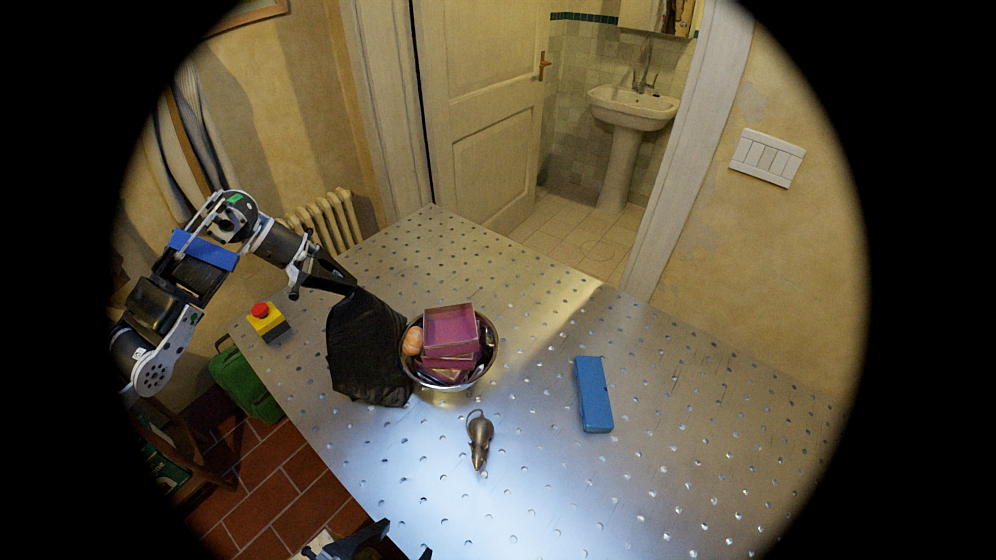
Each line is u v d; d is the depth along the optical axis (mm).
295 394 673
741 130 552
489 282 911
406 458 587
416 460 585
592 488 548
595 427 598
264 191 1138
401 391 666
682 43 1783
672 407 649
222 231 393
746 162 571
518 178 2107
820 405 626
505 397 672
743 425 613
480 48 1344
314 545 682
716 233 690
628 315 824
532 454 592
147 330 332
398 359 654
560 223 2418
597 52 2119
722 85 519
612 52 2062
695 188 653
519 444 605
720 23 460
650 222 761
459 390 667
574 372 711
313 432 617
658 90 2032
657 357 735
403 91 1189
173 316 339
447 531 504
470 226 1103
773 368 702
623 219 2456
